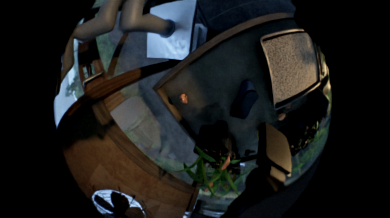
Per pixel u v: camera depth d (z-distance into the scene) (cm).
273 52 14.5
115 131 26.7
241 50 21.9
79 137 9.9
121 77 35.4
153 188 29.2
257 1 30.3
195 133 48.8
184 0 25.6
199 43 75.9
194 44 69.6
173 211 27.0
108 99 30.0
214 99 34.5
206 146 32.5
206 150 31.5
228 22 63.9
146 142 261.8
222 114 36.8
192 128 47.3
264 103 27.3
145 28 23.2
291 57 11.6
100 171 13.1
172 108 41.3
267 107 27.5
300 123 15.0
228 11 55.7
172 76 32.4
